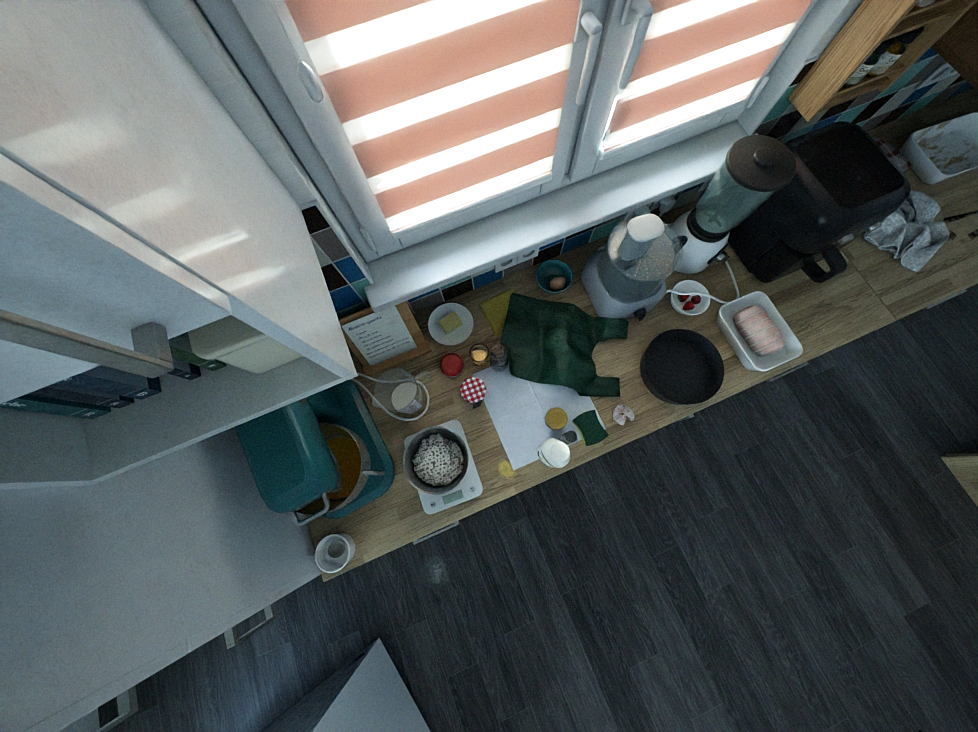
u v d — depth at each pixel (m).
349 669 1.544
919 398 1.978
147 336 0.268
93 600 0.491
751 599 1.750
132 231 0.224
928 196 1.215
